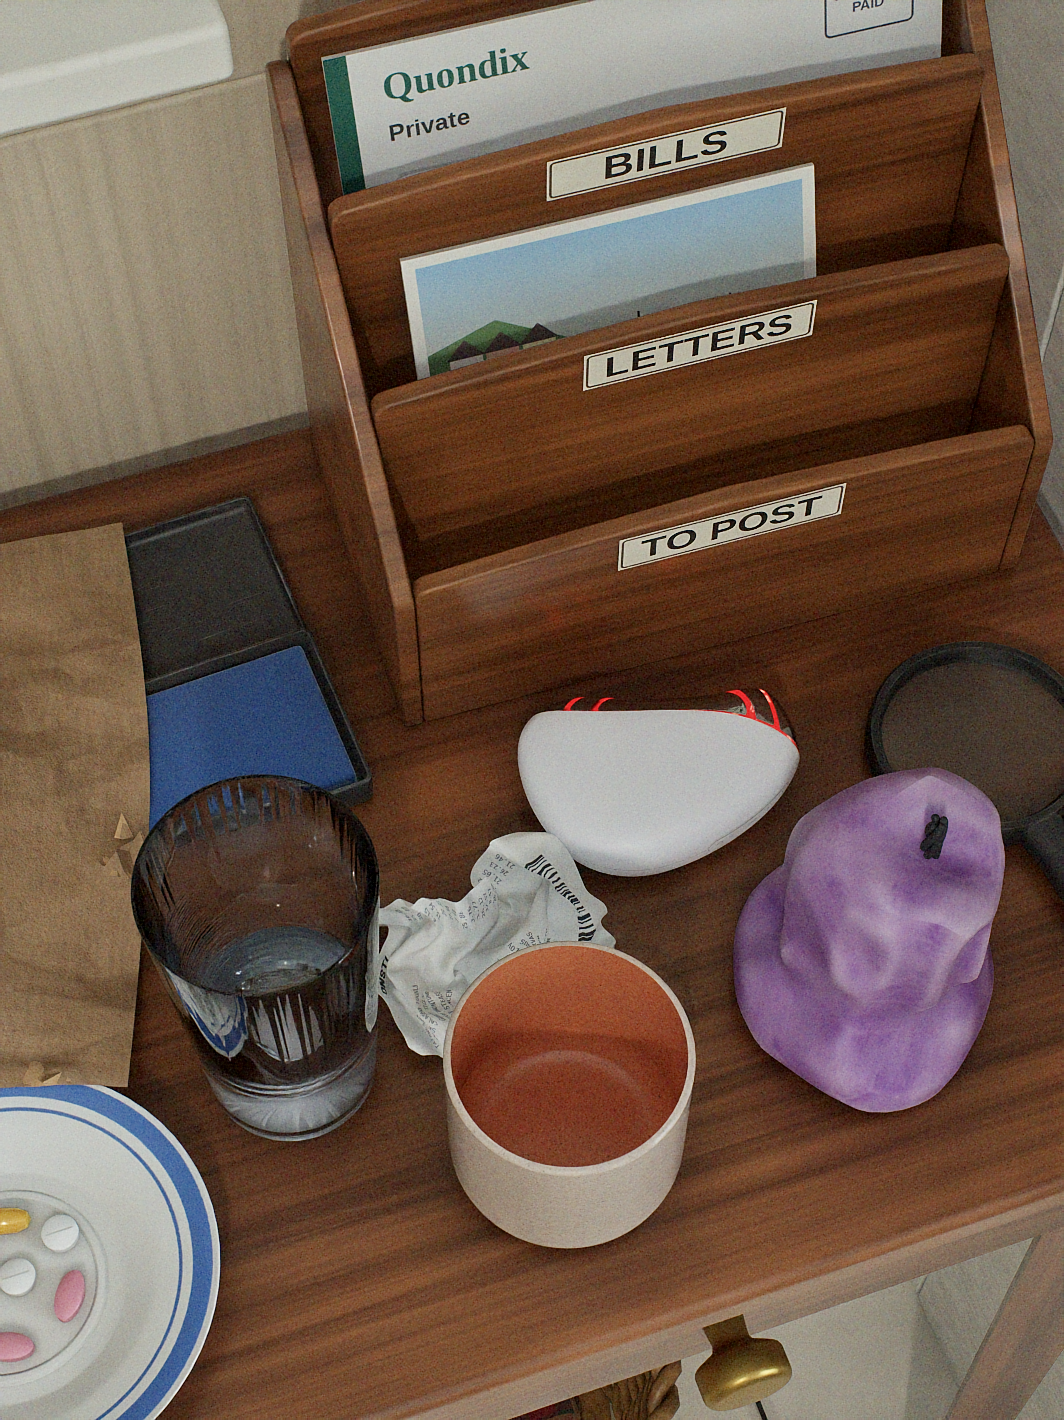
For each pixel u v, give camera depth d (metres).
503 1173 0.781
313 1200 0.845
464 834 0.917
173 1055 0.872
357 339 0.879
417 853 0.913
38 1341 0.814
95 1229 0.833
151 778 0.913
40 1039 0.856
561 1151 0.852
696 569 0.906
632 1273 0.832
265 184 0.924
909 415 0.944
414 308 0.861
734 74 0.867
